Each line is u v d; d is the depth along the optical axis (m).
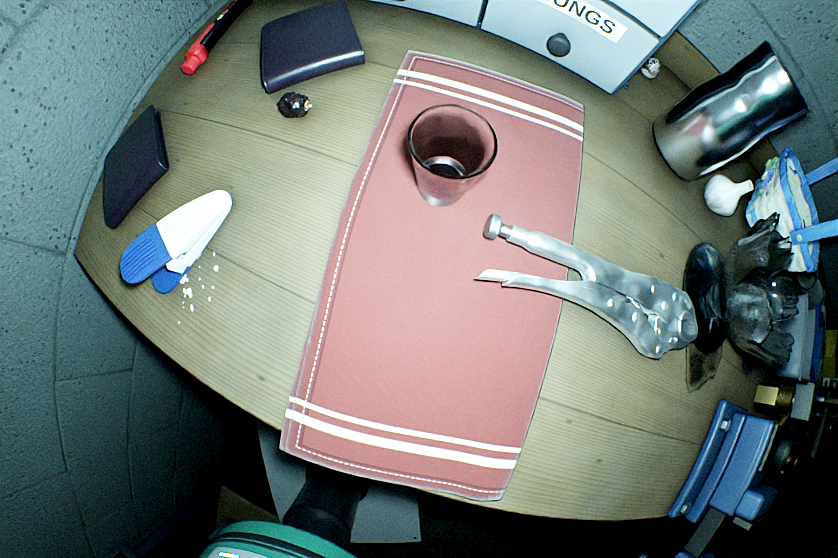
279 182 0.199
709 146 0.154
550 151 0.211
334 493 0.555
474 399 0.189
